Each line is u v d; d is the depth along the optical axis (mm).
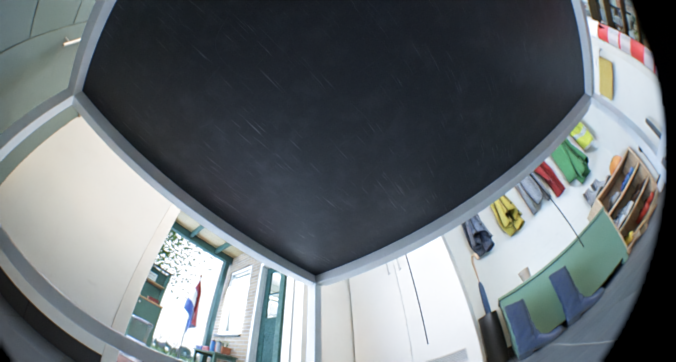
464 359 648
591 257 367
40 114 283
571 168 877
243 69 442
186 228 3784
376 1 355
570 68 328
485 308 910
